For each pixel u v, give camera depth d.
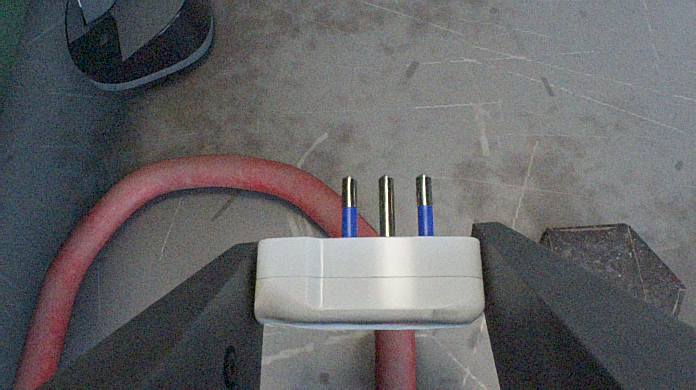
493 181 0.245
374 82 0.278
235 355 0.101
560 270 0.089
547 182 0.241
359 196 0.253
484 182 0.246
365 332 0.226
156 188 0.259
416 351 0.220
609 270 0.201
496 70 0.269
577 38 0.269
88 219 0.253
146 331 0.080
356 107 0.274
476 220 0.239
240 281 0.110
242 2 0.318
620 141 0.243
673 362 0.056
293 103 0.281
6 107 0.315
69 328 0.249
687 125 0.241
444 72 0.274
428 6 0.293
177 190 0.271
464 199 0.244
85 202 0.277
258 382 0.117
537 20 0.278
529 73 0.265
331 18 0.301
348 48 0.290
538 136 0.251
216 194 0.266
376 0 0.301
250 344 0.114
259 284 0.117
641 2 0.272
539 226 0.233
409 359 0.206
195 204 0.266
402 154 0.258
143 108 0.297
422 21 0.290
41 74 0.321
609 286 0.080
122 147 0.288
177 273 0.252
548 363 0.076
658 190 0.231
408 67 0.279
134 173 0.260
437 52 0.280
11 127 0.307
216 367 0.090
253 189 0.254
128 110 0.298
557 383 0.073
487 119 0.259
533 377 0.085
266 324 0.235
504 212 0.238
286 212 0.256
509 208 0.238
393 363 0.203
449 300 0.111
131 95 0.302
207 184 0.259
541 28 0.275
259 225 0.255
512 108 0.259
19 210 0.282
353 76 0.282
